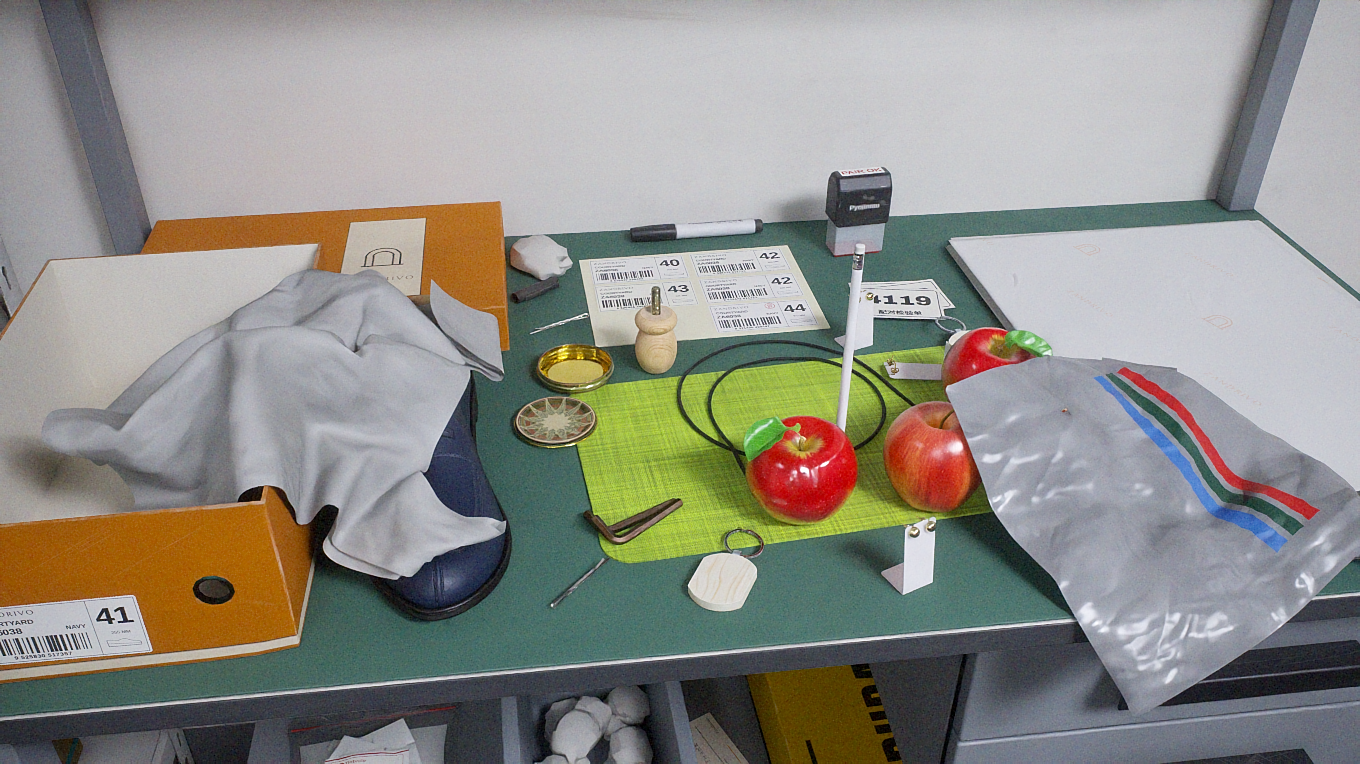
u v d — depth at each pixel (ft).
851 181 3.666
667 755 4.200
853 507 2.750
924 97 3.863
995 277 3.618
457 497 2.556
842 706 4.237
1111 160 4.088
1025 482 2.601
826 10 3.654
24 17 3.369
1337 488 2.631
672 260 3.781
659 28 3.620
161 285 3.007
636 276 3.690
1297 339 3.320
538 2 3.528
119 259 2.949
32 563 2.141
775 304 3.546
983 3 3.705
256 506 2.145
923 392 3.152
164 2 3.393
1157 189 4.179
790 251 3.839
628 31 3.613
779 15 3.644
